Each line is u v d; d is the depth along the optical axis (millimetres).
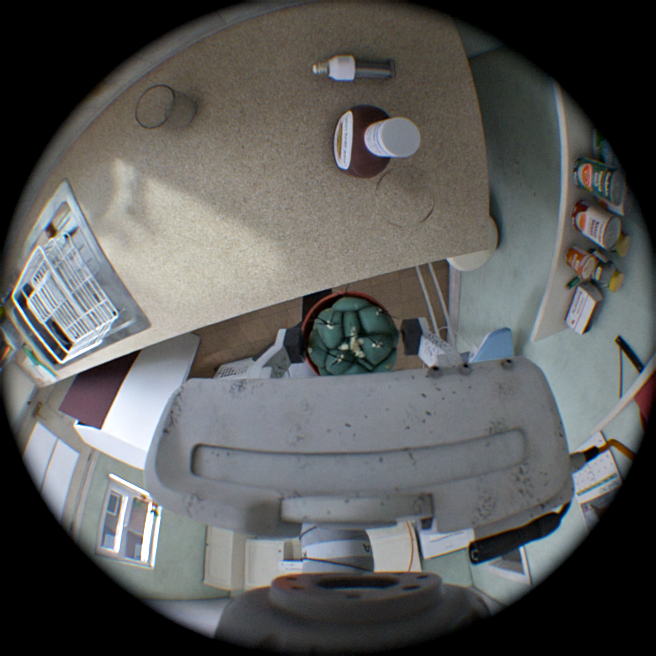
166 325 580
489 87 461
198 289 522
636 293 257
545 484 53
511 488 58
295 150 358
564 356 612
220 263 487
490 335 747
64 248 384
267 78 263
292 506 65
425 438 82
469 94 272
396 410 93
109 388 1075
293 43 219
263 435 93
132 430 1013
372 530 2472
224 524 57
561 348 626
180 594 1261
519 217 694
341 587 62
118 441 952
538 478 56
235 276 511
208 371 2056
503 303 1003
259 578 1949
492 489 60
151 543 1499
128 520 1418
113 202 354
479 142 338
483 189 404
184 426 98
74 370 691
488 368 99
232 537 2239
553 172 429
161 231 421
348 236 473
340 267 516
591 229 269
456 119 313
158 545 1518
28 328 543
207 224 429
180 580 1423
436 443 80
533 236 652
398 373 108
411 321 144
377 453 84
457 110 300
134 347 624
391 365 151
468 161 367
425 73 256
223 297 542
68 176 273
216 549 2105
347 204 430
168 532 1761
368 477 77
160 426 94
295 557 2353
